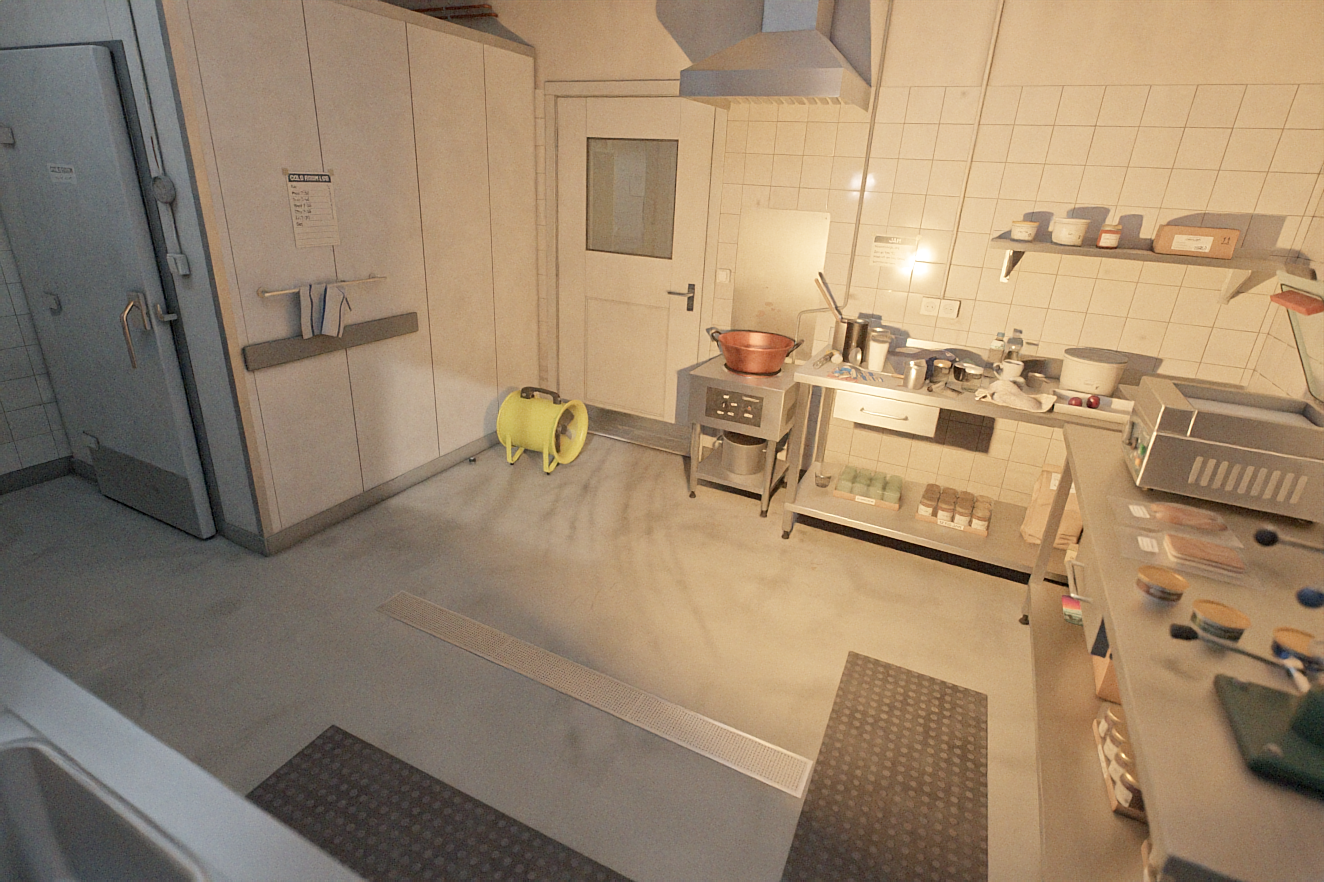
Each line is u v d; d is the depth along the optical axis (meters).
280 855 0.782
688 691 2.253
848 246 3.306
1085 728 1.921
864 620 2.666
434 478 3.673
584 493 3.591
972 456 3.338
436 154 3.276
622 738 2.052
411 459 3.542
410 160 3.142
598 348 4.189
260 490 2.790
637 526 3.284
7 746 0.905
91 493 3.329
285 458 2.867
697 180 3.557
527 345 4.259
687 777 1.931
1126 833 1.610
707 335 3.788
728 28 3.257
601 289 4.035
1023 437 3.203
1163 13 2.531
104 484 3.248
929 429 2.742
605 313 4.087
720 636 2.530
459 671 2.289
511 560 2.947
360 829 1.727
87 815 0.887
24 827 0.941
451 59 3.240
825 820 1.817
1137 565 1.531
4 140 2.671
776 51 2.762
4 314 3.147
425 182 3.249
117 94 2.355
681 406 4.026
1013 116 2.839
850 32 3.025
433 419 3.630
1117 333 2.904
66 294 2.853
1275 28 2.408
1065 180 2.824
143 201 2.495
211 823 0.815
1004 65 2.803
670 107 3.505
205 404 2.751
